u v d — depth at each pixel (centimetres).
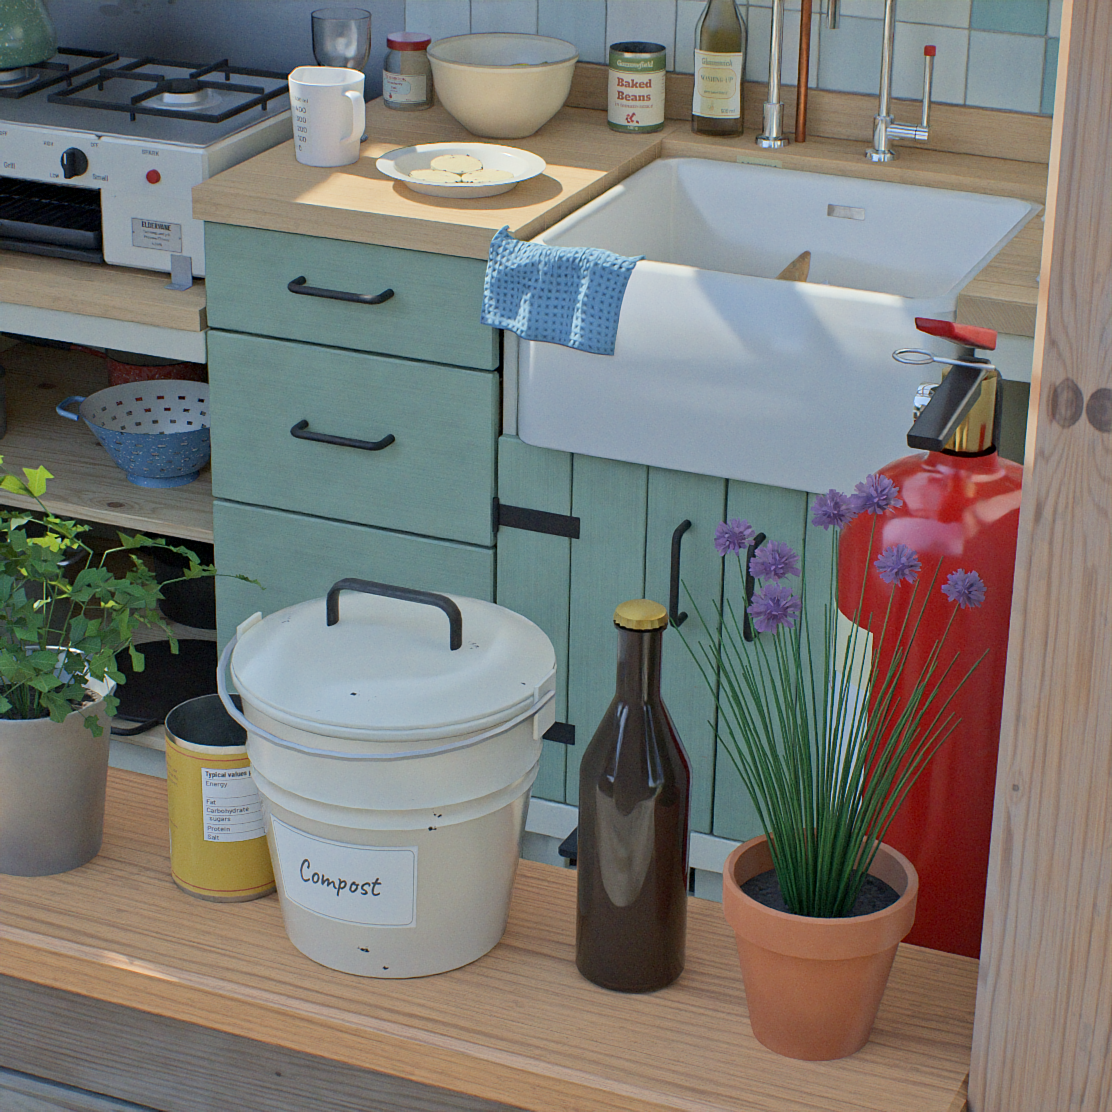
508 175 344.3
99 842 178.8
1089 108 132.8
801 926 152.7
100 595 171.2
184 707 174.8
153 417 388.8
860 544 171.3
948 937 177.1
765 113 365.2
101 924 170.8
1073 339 137.3
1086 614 142.2
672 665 342.7
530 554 345.0
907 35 362.2
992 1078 154.2
